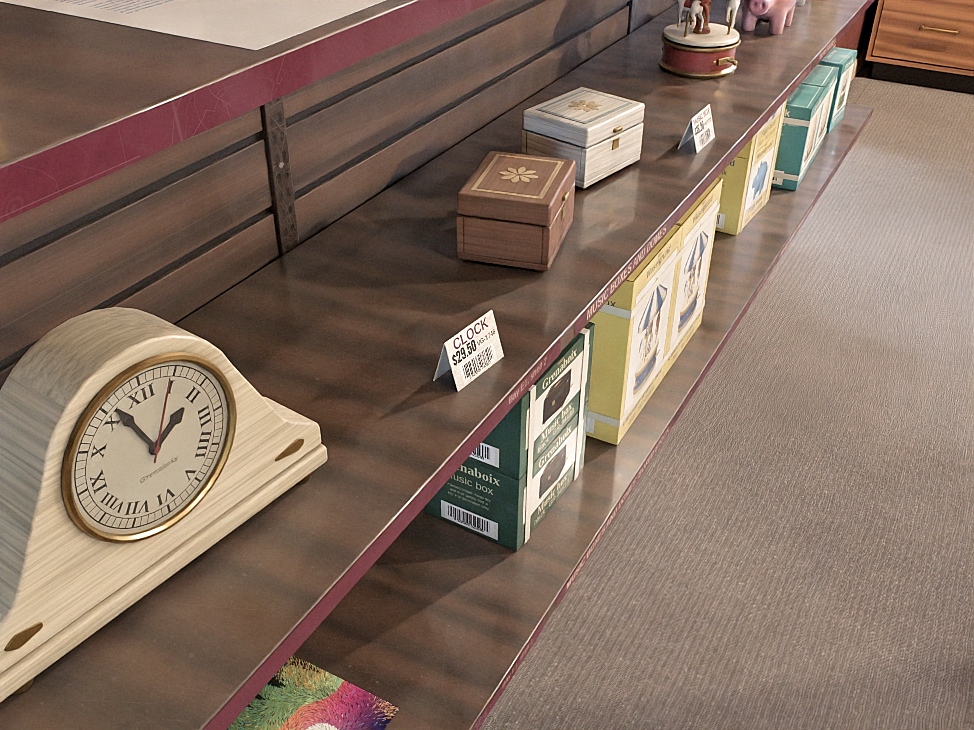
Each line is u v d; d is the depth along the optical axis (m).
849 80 2.218
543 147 1.079
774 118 1.741
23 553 0.494
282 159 0.903
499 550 1.099
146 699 0.520
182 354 0.528
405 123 1.081
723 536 1.757
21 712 0.512
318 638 0.993
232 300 0.869
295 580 0.592
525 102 1.313
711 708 1.454
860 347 2.284
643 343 1.233
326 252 0.947
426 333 0.826
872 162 3.223
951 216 2.883
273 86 0.416
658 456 1.943
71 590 0.525
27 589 0.501
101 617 0.545
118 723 0.507
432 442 0.704
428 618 1.016
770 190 1.931
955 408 2.087
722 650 1.544
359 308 0.860
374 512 0.642
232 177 0.856
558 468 1.136
